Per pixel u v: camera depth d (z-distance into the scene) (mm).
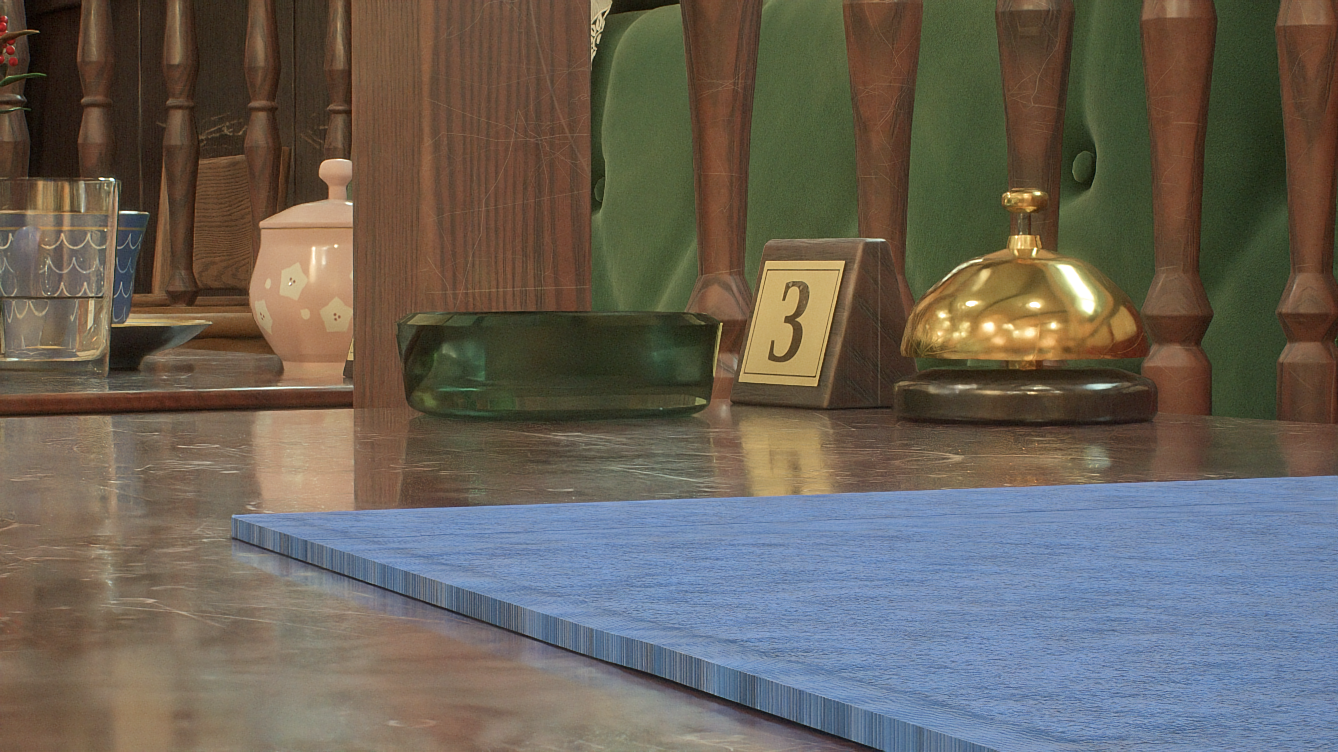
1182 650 341
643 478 673
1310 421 1304
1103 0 1661
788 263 1026
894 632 358
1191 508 543
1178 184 1267
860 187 1198
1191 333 1268
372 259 1106
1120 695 305
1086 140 1684
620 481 663
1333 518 521
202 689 339
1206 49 1264
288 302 1344
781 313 1022
